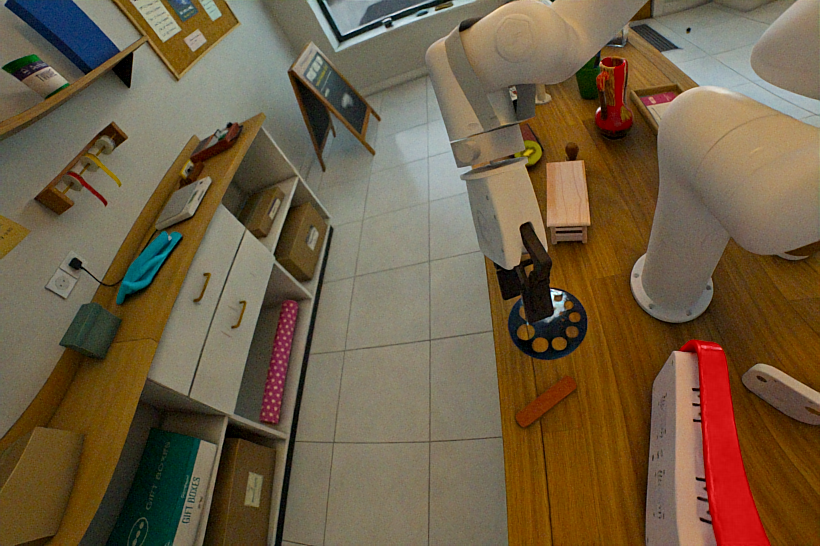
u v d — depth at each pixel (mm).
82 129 1181
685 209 323
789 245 218
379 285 1921
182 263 1111
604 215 592
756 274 423
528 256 606
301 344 1740
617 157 655
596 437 404
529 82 296
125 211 1352
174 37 1690
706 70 1944
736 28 2086
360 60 3160
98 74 1097
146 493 970
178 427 1234
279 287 1826
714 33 2143
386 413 1480
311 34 2951
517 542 365
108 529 986
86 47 1114
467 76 309
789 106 1549
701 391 265
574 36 295
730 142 232
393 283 1893
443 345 1574
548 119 801
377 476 1325
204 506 989
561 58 269
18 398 878
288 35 2950
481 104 315
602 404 425
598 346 472
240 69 2278
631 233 551
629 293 496
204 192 1351
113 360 956
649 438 375
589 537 339
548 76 288
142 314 1033
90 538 945
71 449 753
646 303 466
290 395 1583
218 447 1115
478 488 1169
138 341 954
